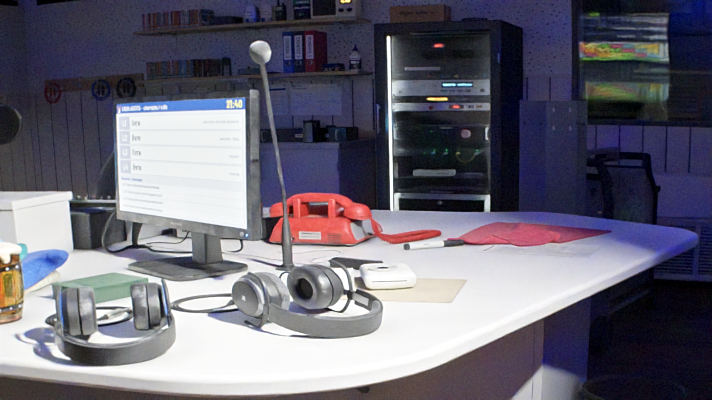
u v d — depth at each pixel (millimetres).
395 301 1518
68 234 2075
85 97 5589
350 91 5057
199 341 1282
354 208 2074
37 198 1956
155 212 1847
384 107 4469
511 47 4416
